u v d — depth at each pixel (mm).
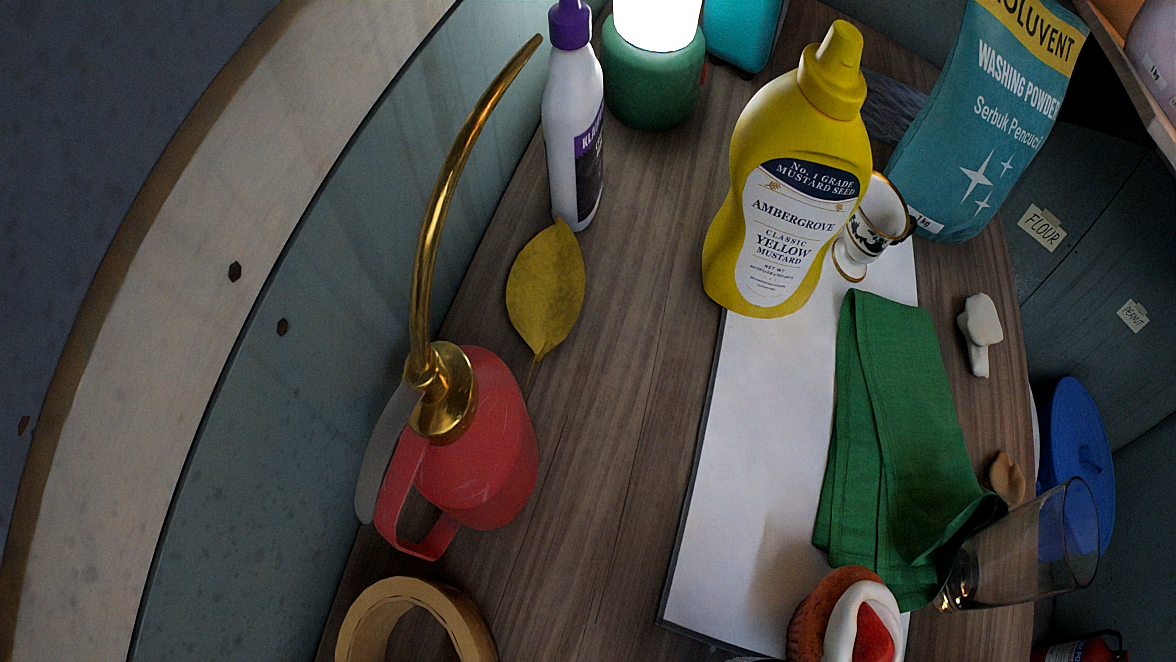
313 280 198
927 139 291
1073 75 326
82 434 80
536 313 333
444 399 191
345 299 226
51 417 67
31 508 56
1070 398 612
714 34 419
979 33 211
